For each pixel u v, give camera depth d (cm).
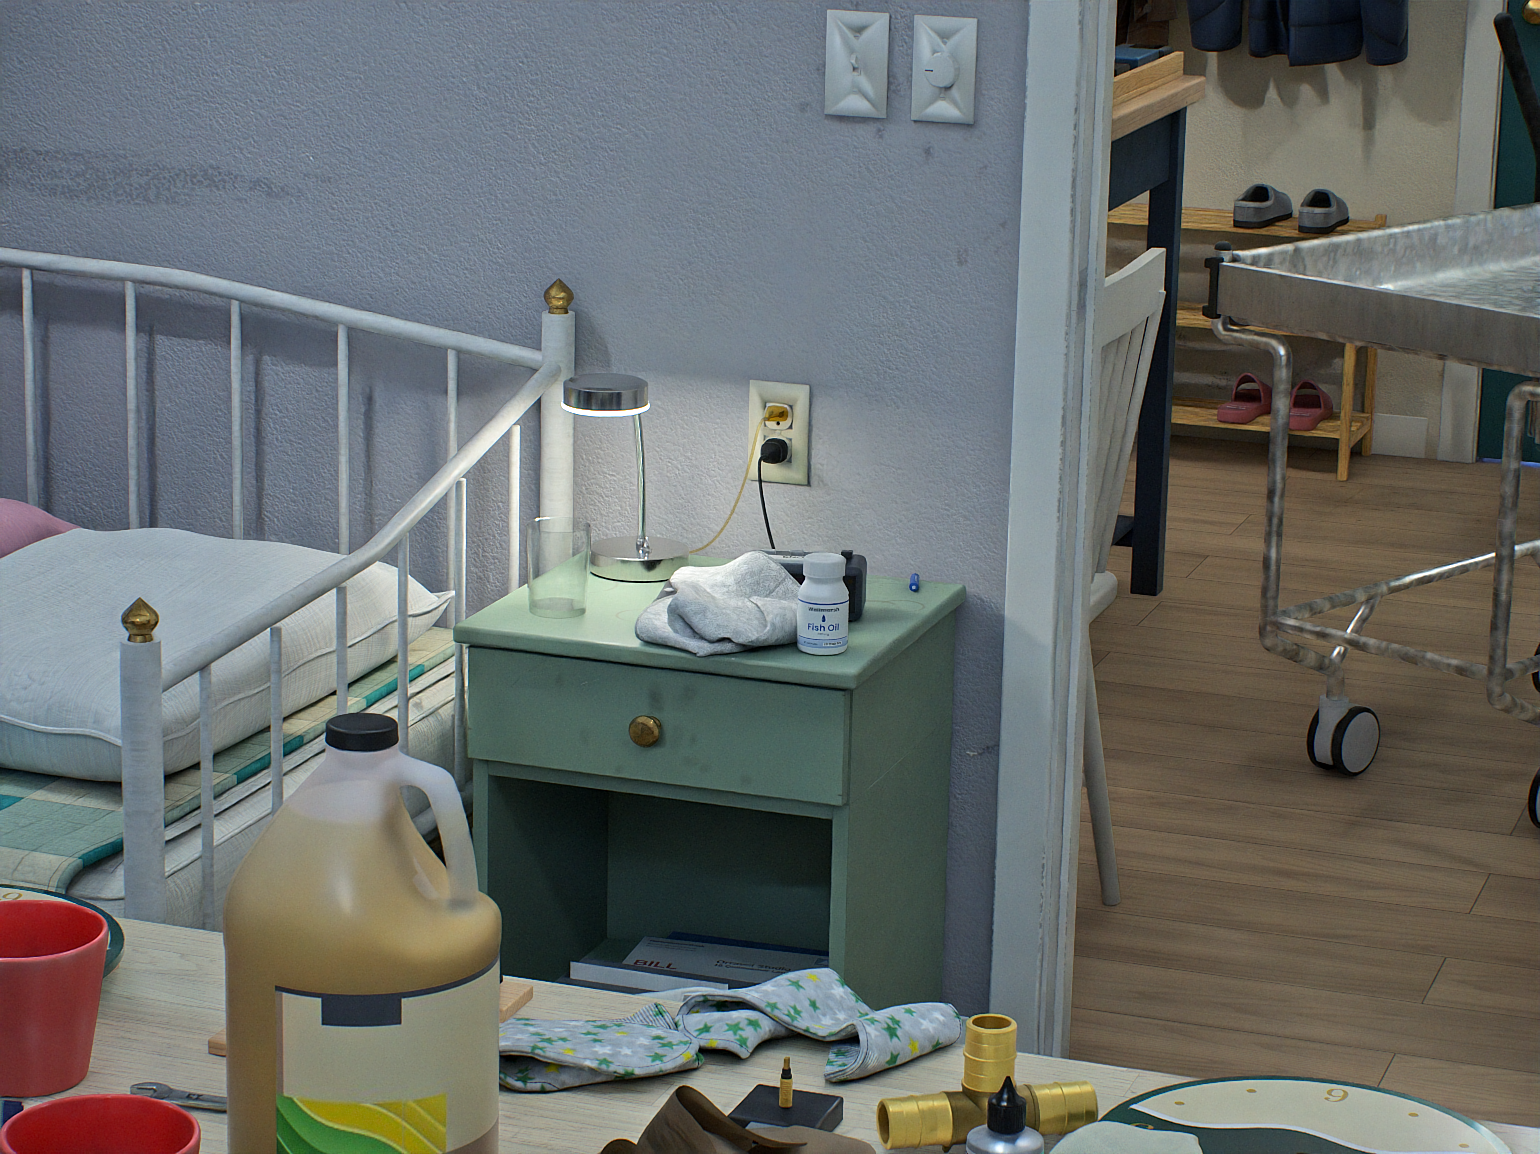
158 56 439.4
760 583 399.9
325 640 396.9
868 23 409.2
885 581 419.7
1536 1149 225.2
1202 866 513.7
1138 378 477.3
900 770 406.3
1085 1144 212.1
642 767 394.6
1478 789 551.0
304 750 389.5
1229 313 530.3
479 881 406.4
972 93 407.1
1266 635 536.8
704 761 392.1
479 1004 205.5
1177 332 783.9
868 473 421.6
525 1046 230.1
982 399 415.2
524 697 397.4
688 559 420.7
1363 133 761.6
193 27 437.1
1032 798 422.1
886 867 405.1
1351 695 598.2
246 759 381.5
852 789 390.2
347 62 431.6
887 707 399.1
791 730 388.0
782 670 385.6
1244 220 746.0
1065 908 429.6
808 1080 233.2
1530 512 726.7
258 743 387.0
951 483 418.6
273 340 442.8
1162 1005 461.4
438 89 428.5
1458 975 474.1
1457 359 506.1
